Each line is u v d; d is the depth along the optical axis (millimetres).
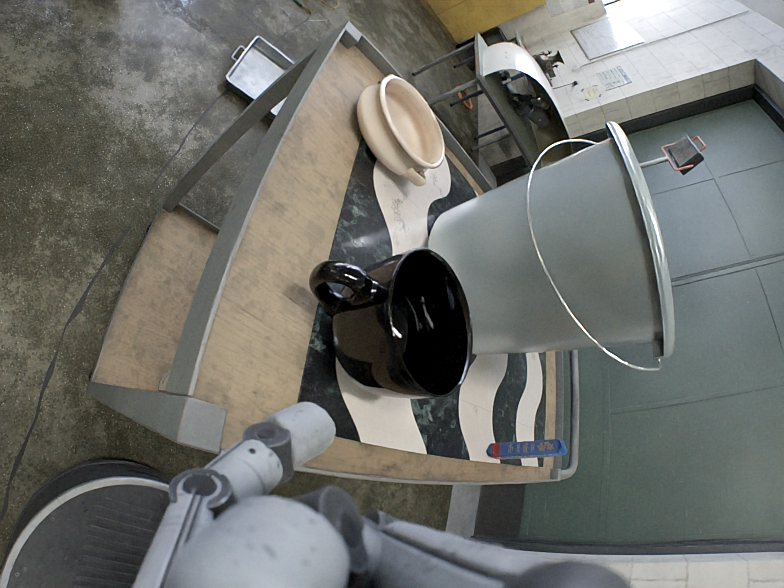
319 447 125
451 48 3605
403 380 253
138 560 496
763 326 1347
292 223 307
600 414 1836
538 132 2610
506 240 373
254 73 1323
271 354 266
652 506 1359
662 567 966
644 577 989
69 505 435
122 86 863
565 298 339
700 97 2080
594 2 3042
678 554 1075
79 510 446
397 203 436
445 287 337
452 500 1815
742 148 1797
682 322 1729
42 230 657
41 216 656
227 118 1197
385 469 331
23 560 337
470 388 485
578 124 2749
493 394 540
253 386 247
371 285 259
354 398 318
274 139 301
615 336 338
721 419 1326
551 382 821
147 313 740
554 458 763
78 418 656
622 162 294
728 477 1162
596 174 313
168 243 814
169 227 821
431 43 3118
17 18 570
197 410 192
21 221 611
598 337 350
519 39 2845
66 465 597
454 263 417
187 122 1059
